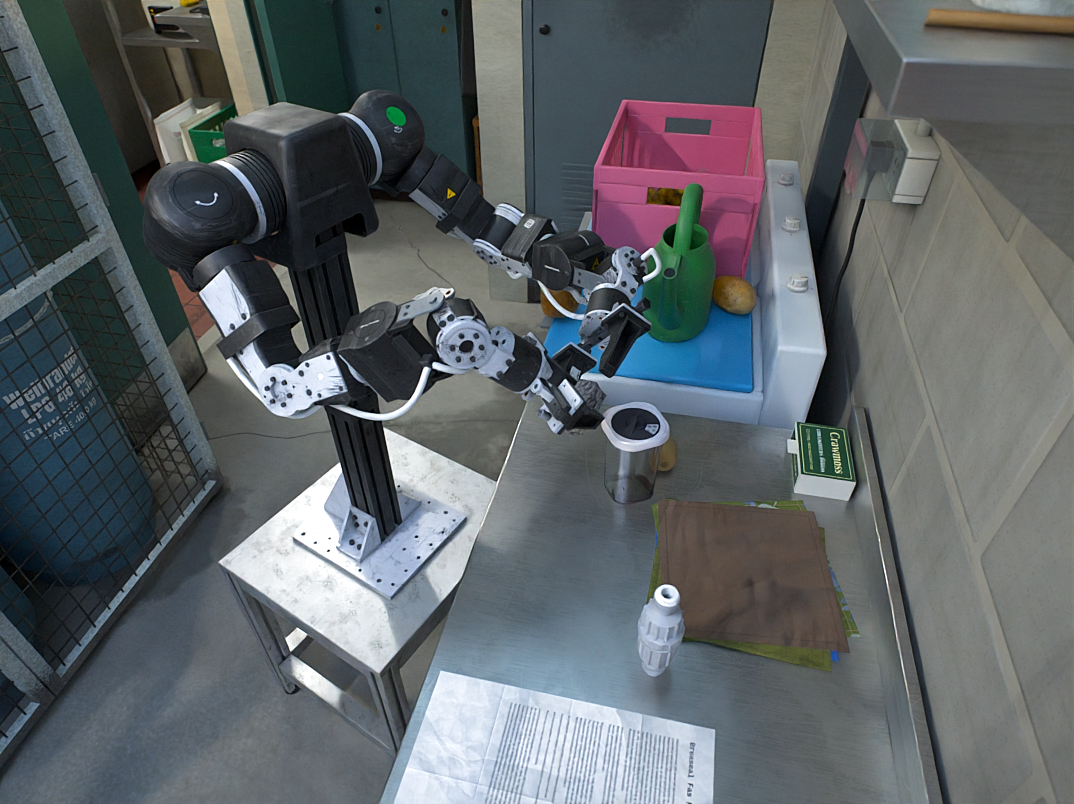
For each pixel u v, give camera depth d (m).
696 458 1.015
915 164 0.878
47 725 1.535
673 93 2.211
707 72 2.151
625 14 2.101
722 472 0.993
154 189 0.728
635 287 0.910
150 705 1.567
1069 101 0.356
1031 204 0.453
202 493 1.967
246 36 2.629
